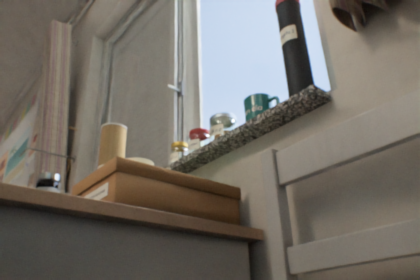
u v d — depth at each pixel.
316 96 0.839
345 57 0.860
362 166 0.758
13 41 3.010
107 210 0.667
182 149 1.328
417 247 0.562
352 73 0.834
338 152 0.708
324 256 0.674
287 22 1.001
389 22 0.796
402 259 0.655
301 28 0.994
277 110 0.896
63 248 0.627
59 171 2.014
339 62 0.869
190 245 0.791
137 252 0.709
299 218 0.841
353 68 0.835
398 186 0.693
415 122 0.613
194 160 1.126
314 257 0.689
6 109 3.858
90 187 0.841
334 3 0.774
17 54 3.148
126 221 0.703
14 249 0.580
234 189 0.949
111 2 2.289
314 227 0.806
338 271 0.739
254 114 1.005
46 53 2.375
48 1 2.666
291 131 0.926
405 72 0.740
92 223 0.674
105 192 0.772
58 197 0.620
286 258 0.733
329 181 0.807
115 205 0.680
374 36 0.816
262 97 1.022
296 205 0.857
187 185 0.857
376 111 0.671
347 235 0.651
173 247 0.763
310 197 0.833
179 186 0.848
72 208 0.629
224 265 0.829
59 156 2.045
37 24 2.857
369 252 0.615
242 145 1.047
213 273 0.802
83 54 2.457
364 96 0.796
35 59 3.212
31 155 2.807
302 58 0.945
